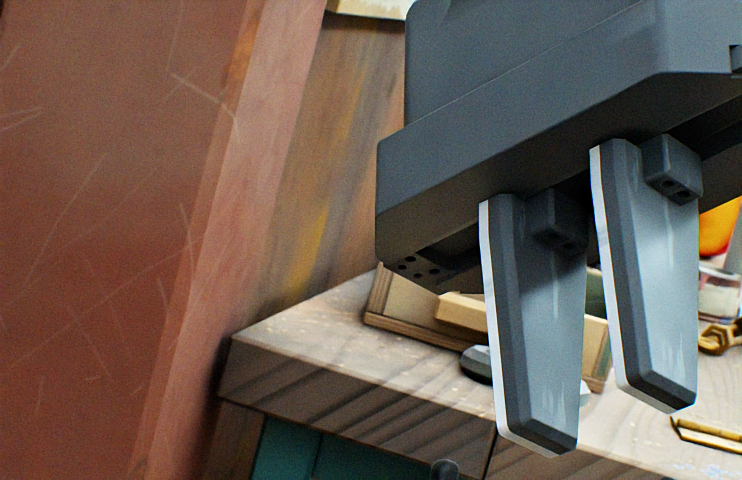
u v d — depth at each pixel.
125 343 1.166
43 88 1.163
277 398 1.254
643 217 0.446
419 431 1.235
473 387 1.290
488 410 1.234
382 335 1.381
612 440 1.245
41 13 1.159
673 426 1.339
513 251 0.466
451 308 1.371
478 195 0.478
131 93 1.151
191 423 1.252
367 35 1.556
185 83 1.142
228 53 1.135
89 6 1.152
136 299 1.162
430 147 0.482
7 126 1.170
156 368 1.164
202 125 1.142
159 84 1.146
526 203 0.477
